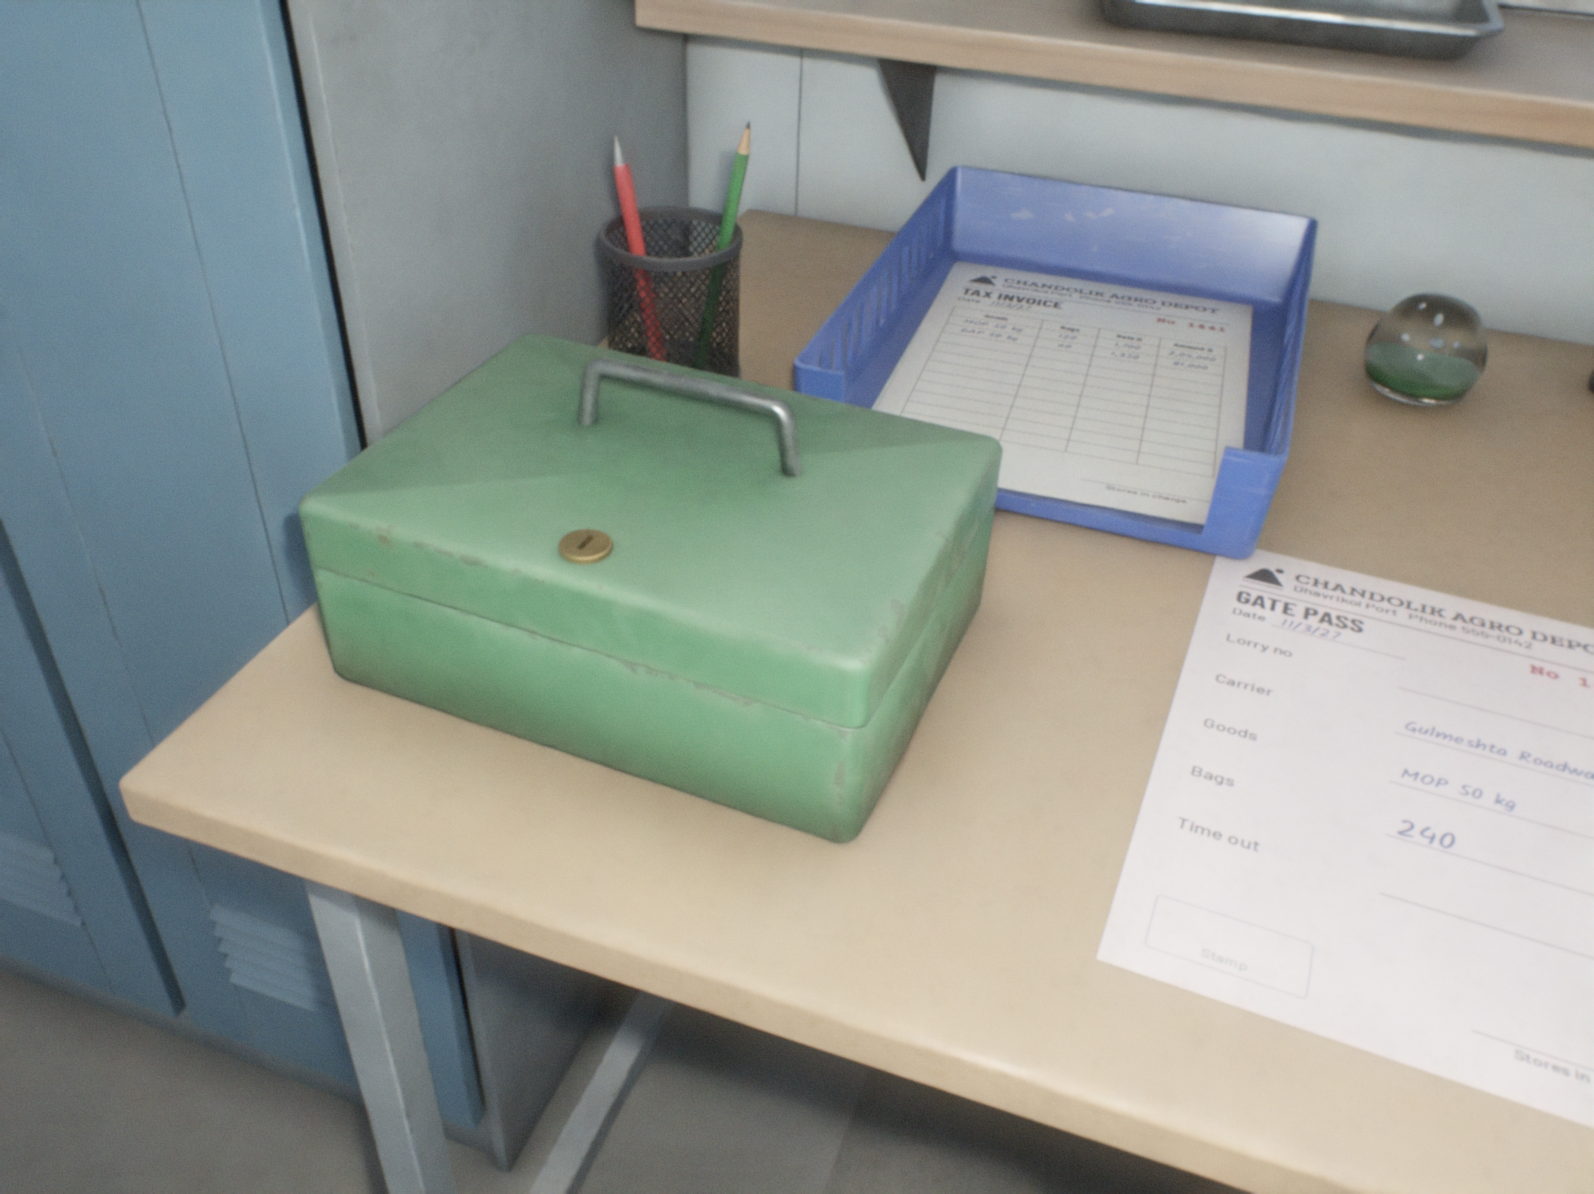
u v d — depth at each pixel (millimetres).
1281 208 939
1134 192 939
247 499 799
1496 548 708
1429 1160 426
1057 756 570
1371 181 909
